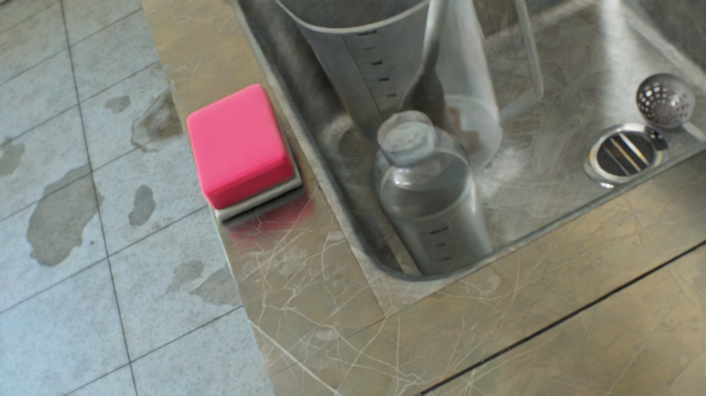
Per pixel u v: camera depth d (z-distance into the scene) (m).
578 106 1.044
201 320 1.727
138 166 2.105
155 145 2.137
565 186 0.973
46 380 1.755
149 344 1.729
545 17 1.159
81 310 1.853
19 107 2.466
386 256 0.988
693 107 0.963
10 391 1.767
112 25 2.586
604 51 1.090
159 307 1.785
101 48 2.521
